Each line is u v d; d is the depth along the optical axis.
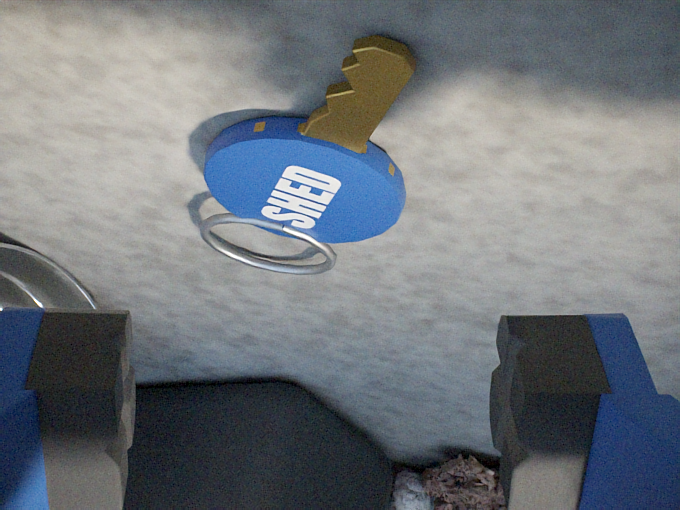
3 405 0.133
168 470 0.275
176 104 0.188
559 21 0.156
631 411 0.136
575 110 0.171
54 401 0.137
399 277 0.224
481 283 0.220
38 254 0.242
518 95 0.170
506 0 0.154
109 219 0.225
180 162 0.203
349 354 0.258
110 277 0.246
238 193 0.198
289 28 0.167
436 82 0.171
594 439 0.142
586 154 0.180
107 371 0.139
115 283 0.248
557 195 0.191
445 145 0.184
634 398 0.138
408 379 0.264
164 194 0.213
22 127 0.202
